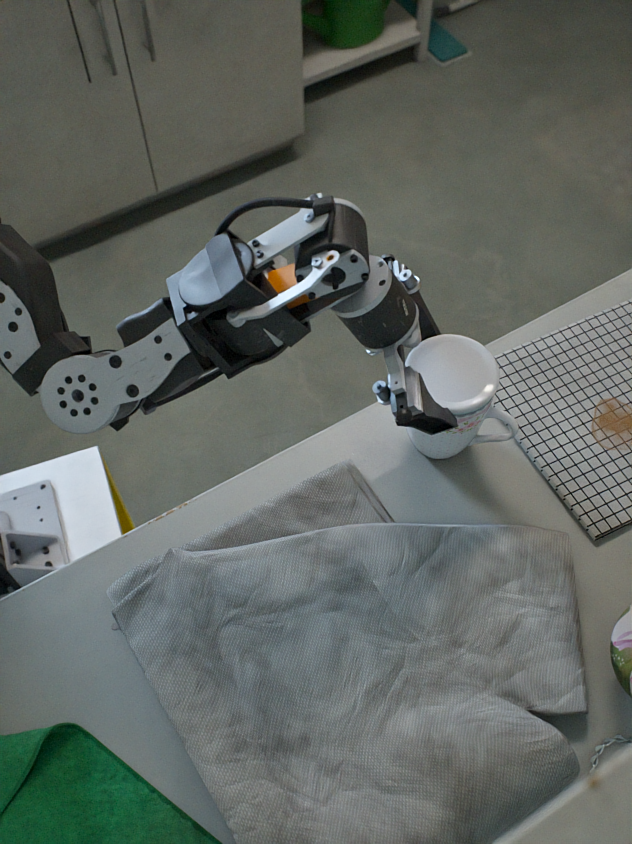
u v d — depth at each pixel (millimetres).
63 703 716
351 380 1987
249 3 1922
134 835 660
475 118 2483
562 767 648
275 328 635
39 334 648
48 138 1904
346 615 737
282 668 712
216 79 2028
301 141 2434
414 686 703
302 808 630
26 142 1882
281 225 620
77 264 2188
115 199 2134
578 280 2147
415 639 725
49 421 1932
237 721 669
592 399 869
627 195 2308
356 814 634
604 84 2562
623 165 2372
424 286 2140
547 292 2127
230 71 2032
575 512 801
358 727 681
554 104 2514
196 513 810
